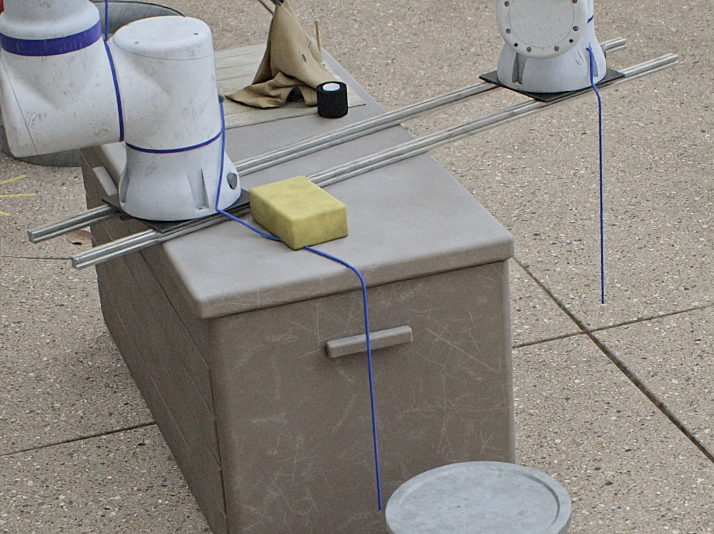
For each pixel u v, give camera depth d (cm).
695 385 401.5
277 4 386.0
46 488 382.6
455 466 322.8
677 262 450.6
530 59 379.7
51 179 515.7
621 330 423.9
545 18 356.9
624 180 492.2
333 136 370.8
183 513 371.8
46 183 513.6
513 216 477.8
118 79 329.2
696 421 389.2
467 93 386.2
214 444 338.6
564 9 355.8
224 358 327.2
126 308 400.2
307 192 339.0
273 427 335.4
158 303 363.2
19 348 434.2
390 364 337.2
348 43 592.2
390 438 343.3
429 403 342.8
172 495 377.5
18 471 388.8
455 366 341.3
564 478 374.1
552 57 360.6
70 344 434.3
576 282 445.1
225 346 326.4
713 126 518.8
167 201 338.0
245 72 408.2
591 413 394.4
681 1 606.3
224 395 330.3
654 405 395.8
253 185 357.9
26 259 473.9
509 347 343.4
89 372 422.5
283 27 386.5
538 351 418.1
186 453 367.3
